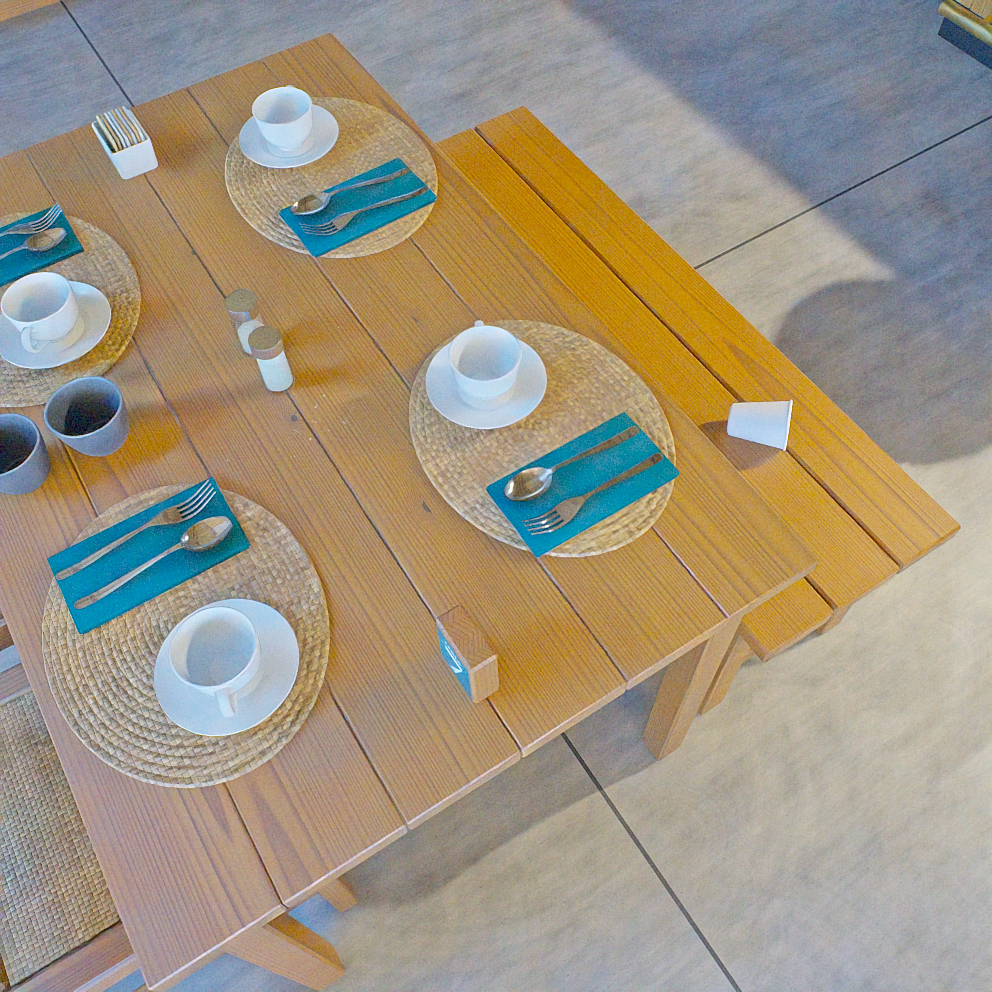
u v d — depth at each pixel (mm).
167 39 2866
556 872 1596
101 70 2793
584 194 1811
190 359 1230
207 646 988
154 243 1344
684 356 1597
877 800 1645
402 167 1396
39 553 1084
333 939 1550
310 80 1531
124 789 941
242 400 1193
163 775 943
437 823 1643
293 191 1385
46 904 1169
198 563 1058
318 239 1322
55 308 1248
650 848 1613
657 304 1660
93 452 1123
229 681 919
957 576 1866
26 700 1307
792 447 1496
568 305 1264
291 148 1418
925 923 1542
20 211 1385
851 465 1475
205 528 1075
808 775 1671
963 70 2697
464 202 1373
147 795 937
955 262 2308
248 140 1424
